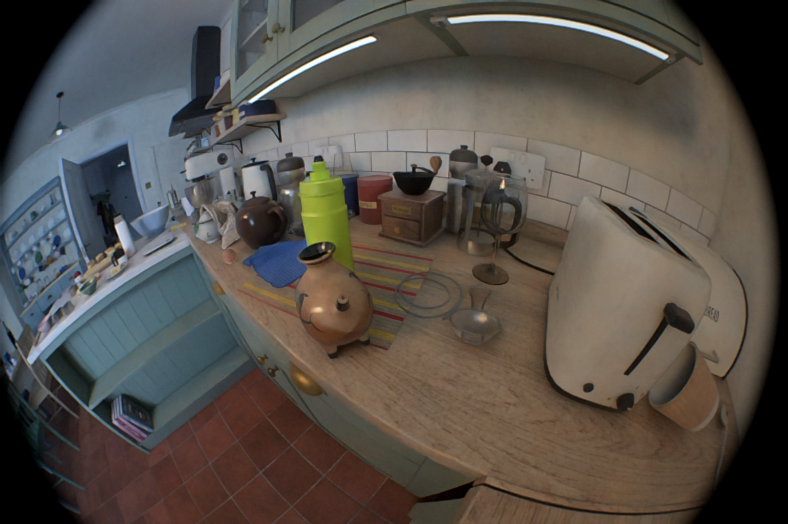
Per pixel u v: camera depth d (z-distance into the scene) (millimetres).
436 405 207
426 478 332
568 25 112
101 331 456
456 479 242
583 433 138
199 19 561
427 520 253
